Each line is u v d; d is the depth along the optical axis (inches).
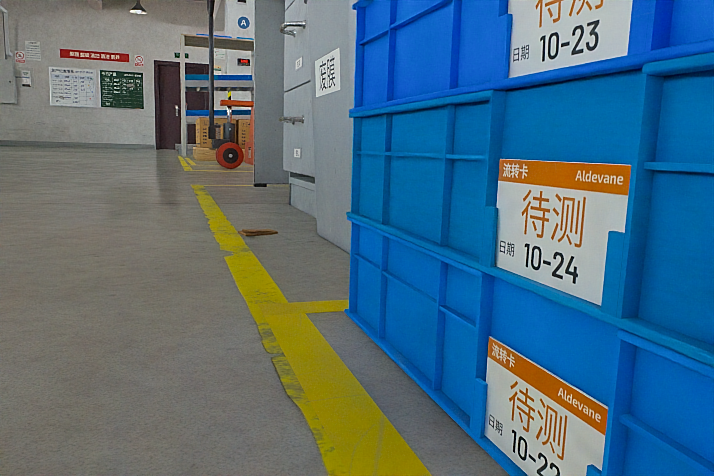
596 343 8.85
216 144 152.50
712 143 6.87
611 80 8.42
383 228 16.78
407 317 16.05
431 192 14.35
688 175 7.19
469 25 12.41
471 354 12.60
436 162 14.05
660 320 7.65
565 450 9.41
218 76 273.14
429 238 14.51
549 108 9.81
